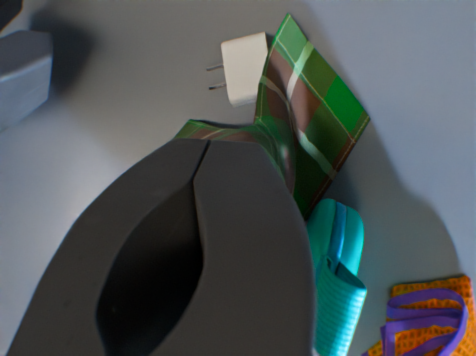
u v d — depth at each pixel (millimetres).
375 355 359
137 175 128
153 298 123
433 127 370
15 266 399
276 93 343
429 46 373
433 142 370
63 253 102
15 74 279
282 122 322
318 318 196
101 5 400
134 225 109
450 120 369
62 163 398
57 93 401
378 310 369
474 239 363
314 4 383
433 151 370
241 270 97
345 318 184
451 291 337
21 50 283
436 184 368
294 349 83
